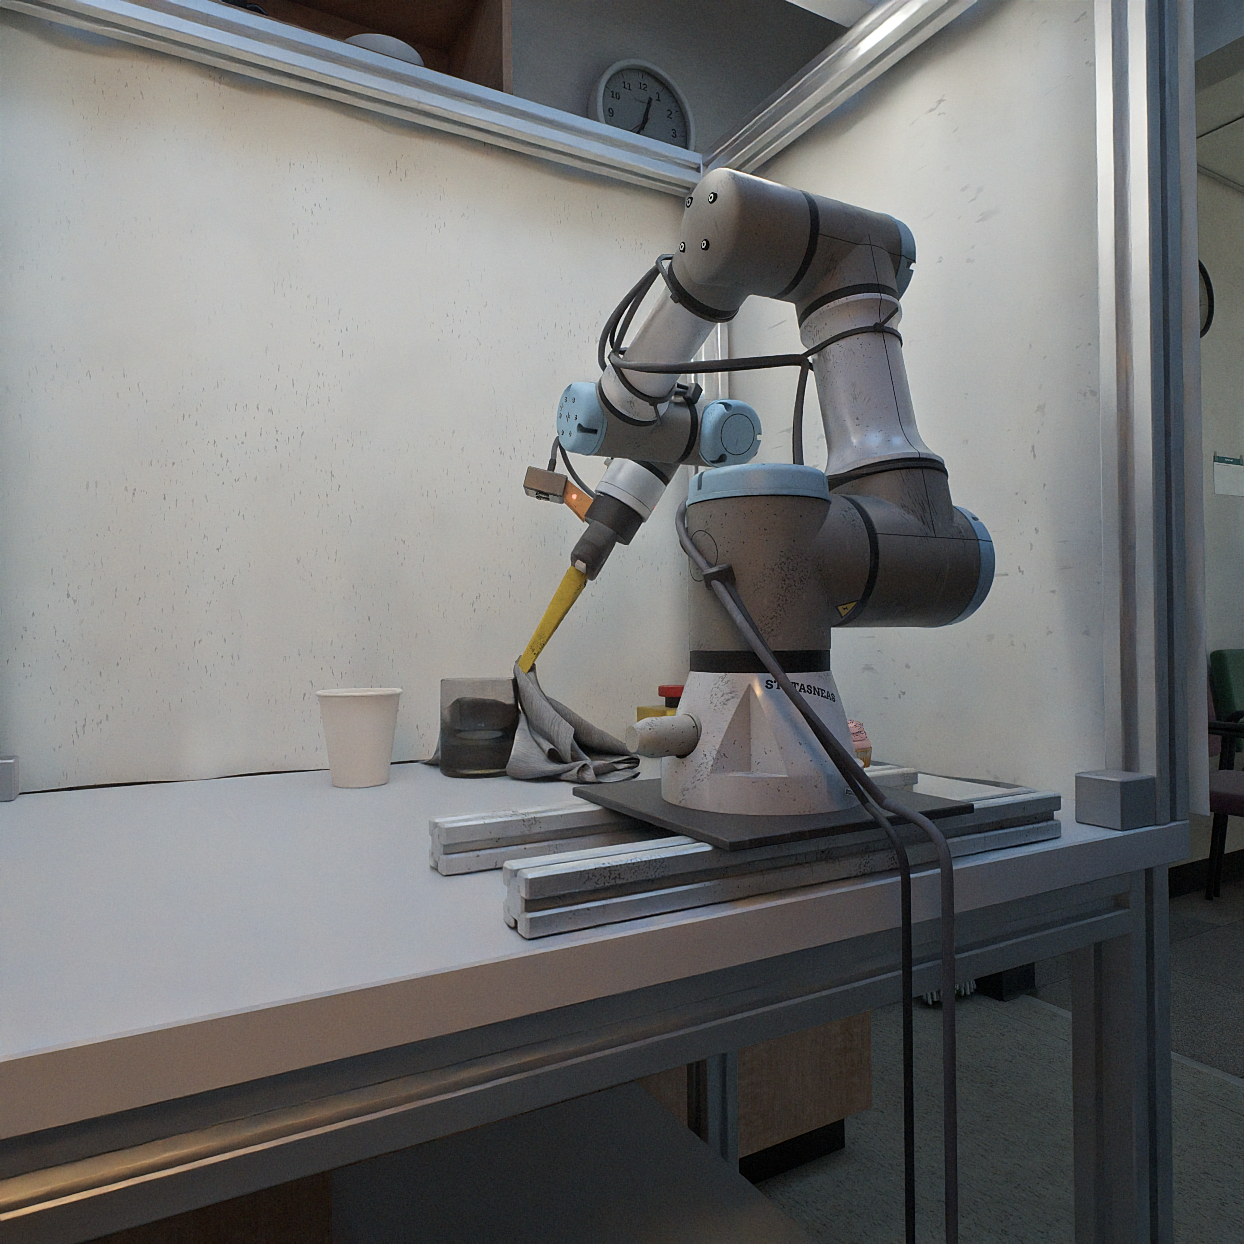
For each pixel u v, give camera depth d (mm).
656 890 435
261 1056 333
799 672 520
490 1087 387
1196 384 656
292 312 922
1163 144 640
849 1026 1490
